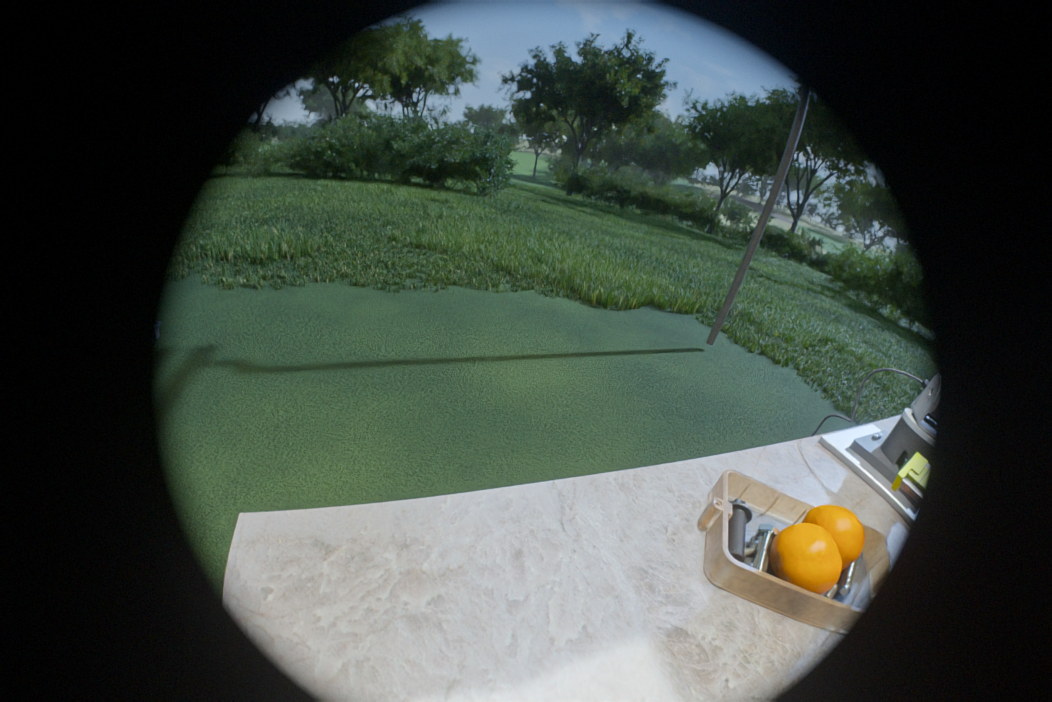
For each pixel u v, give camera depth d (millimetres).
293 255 2737
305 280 2443
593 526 286
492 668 183
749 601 247
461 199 8579
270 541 213
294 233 3309
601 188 28531
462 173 9872
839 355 3731
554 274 3685
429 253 3708
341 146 9065
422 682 168
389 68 15623
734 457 411
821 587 222
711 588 254
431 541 245
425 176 10824
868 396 2745
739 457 413
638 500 322
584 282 3348
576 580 242
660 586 249
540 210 11417
